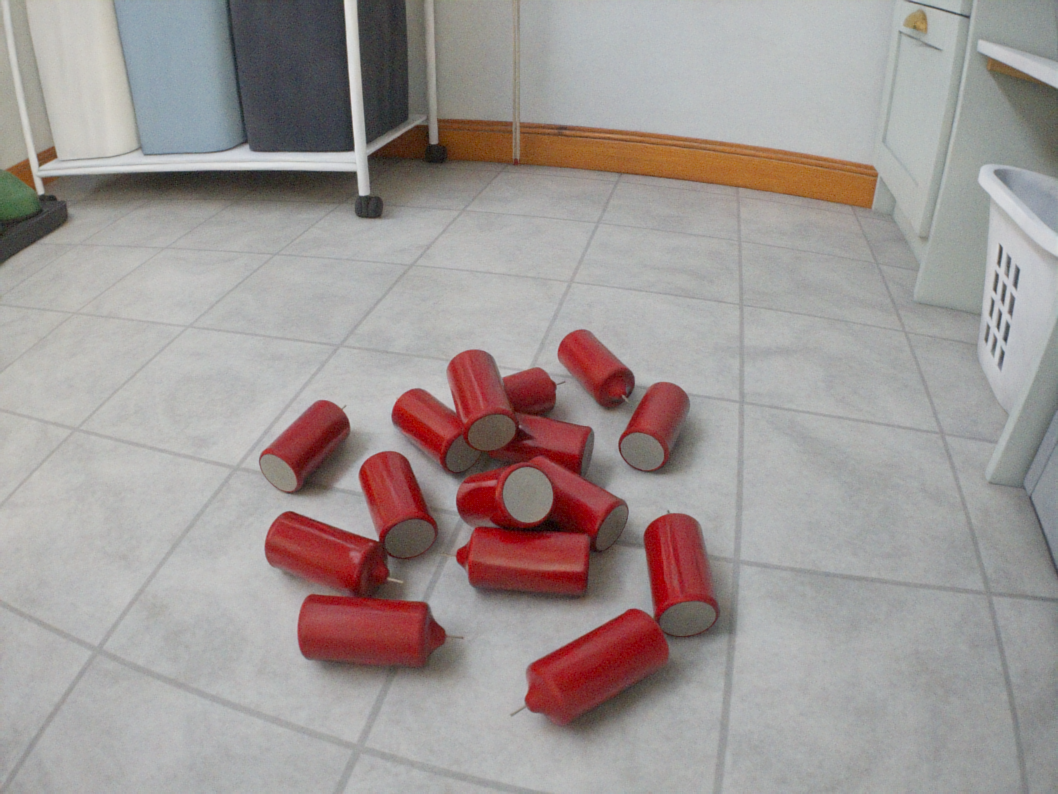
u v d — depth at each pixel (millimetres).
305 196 1392
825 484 697
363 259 1127
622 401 797
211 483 692
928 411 800
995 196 748
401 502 602
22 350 916
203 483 692
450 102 1509
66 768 424
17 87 1250
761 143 1397
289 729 476
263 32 1127
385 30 1228
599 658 478
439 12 1391
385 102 1298
